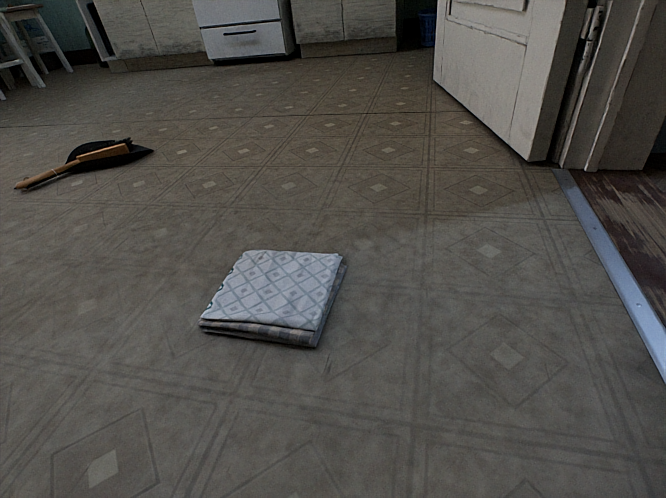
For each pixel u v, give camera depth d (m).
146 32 2.140
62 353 0.481
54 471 0.358
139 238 0.694
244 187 0.822
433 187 0.739
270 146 1.011
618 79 0.619
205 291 0.553
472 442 0.342
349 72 1.668
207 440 0.369
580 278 0.497
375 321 0.474
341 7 1.846
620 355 0.398
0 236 0.758
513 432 0.345
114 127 1.336
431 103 1.182
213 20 1.986
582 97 0.662
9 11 2.235
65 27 2.808
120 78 2.205
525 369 0.397
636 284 0.475
